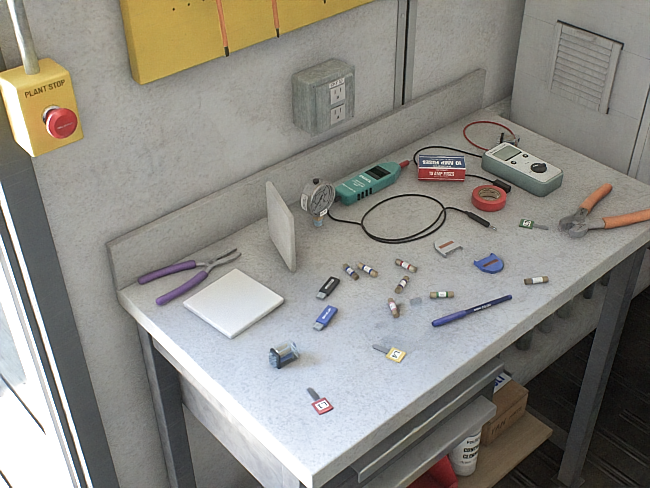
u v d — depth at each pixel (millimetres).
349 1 1388
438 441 1342
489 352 1261
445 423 1371
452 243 1434
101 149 1224
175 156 1325
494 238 1454
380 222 1495
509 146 1630
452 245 1430
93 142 1209
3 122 1088
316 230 1478
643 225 1480
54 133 1040
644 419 2251
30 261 1218
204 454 1758
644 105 1598
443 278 1371
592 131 1713
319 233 1471
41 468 2145
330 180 1587
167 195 1352
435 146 1692
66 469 1672
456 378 1224
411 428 1231
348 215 1513
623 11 1547
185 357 1245
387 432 1154
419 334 1268
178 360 1275
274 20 1239
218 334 1272
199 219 1401
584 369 2397
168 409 1493
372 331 1274
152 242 1353
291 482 1158
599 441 2194
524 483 2093
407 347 1246
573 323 2405
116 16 1140
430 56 1645
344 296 1338
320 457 1089
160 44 1177
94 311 1363
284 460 1116
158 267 1388
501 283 1359
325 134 1543
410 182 1595
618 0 1545
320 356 1233
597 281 2550
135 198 1310
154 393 1481
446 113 1742
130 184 1291
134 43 1150
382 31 1517
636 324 2542
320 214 1457
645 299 2632
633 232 1464
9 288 1369
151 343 1383
